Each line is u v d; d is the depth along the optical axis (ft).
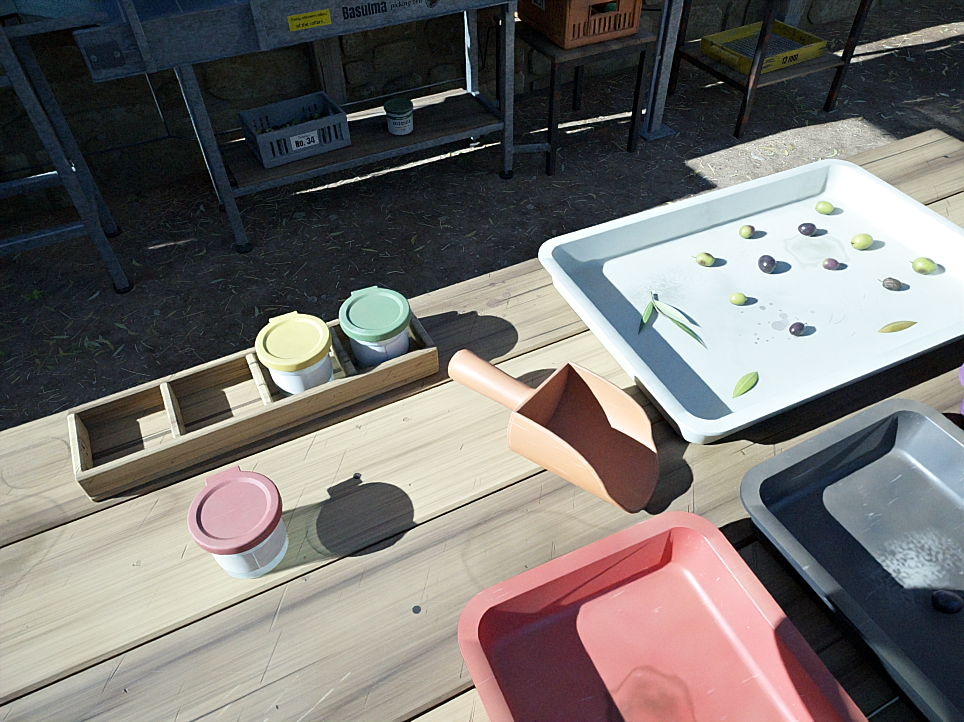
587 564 1.631
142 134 8.059
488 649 1.618
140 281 7.230
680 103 9.867
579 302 2.318
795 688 1.491
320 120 7.177
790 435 2.093
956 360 2.300
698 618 1.687
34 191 7.905
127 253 7.580
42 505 1.967
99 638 1.694
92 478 1.905
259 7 5.944
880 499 1.914
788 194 2.906
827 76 10.405
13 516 1.943
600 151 8.960
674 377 2.252
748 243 2.757
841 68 9.166
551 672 1.604
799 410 2.161
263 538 1.678
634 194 8.220
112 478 1.939
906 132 9.159
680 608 1.706
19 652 1.674
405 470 2.030
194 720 1.557
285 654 1.657
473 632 1.520
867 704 1.555
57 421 2.186
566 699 1.561
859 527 1.854
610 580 1.719
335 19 6.403
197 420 2.144
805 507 1.901
